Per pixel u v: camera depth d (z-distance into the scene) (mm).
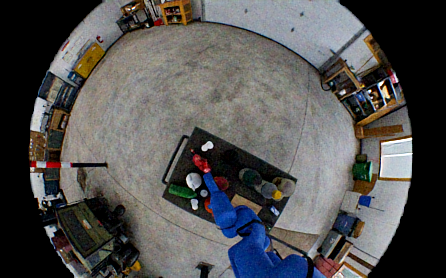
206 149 598
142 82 1449
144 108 1415
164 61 1500
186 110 1439
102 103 1381
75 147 1248
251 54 1588
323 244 1295
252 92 1507
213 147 615
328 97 1632
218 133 1434
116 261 647
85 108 1341
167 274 1180
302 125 1512
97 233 493
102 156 1312
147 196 1322
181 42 1560
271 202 605
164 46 1539
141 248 1216
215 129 1436
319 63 1477
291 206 1403
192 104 1450
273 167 622
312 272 63
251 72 1542
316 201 1429
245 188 605
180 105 1441
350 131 1620
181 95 1454
